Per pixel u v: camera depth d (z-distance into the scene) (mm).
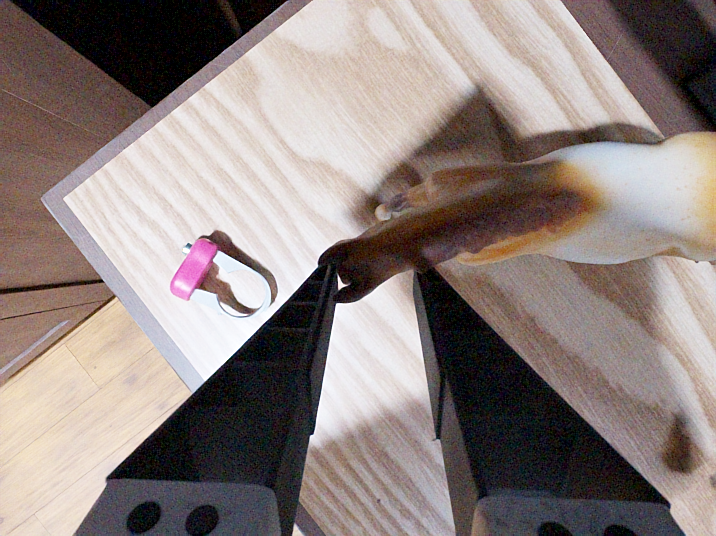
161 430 73
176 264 275
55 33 303
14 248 522
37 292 662
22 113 351
